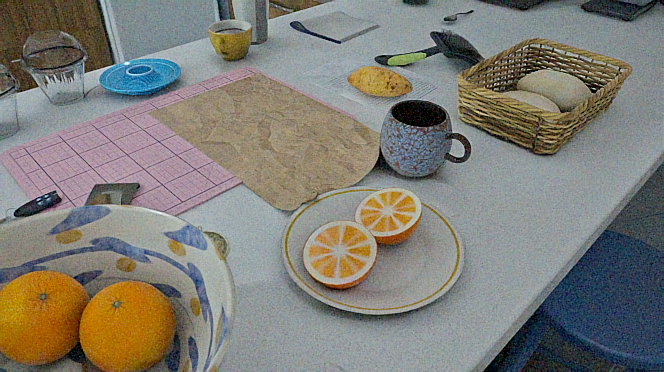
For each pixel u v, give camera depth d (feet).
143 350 1.285
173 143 2.407
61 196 2.069
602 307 2.719
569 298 2.766
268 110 2.672
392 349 1.498
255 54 3.337
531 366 4.815
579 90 2.637
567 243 1.874
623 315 2.675
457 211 2.023
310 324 1.570
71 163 2.265
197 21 9.046
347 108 2.728
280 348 1.499
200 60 3.251
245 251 1.832
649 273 2.922
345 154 2.350
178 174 2.200
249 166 2.244
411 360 1.468
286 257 1.727
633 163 2.311
